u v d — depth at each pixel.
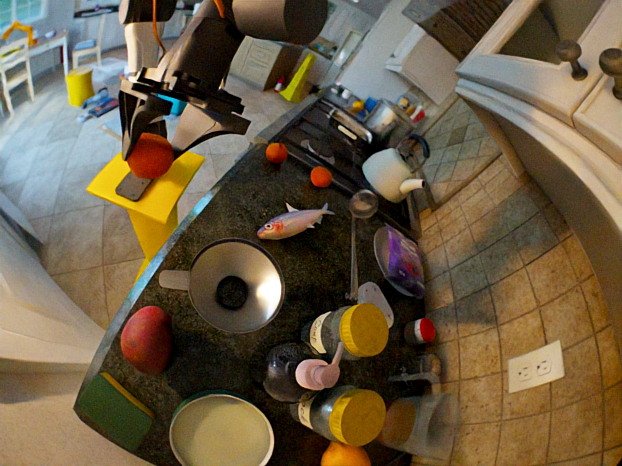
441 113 0.844
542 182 0.241
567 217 0.174
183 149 0.205
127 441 0.095
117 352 0.175
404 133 0.879
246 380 0.242
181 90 0.113
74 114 1.090
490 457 0.097
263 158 0.528
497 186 0.416
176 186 0.427
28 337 0.102
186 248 0.310
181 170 0.457
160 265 0.274
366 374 0.324
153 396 0.168
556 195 0.191
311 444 0.211
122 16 0.124
